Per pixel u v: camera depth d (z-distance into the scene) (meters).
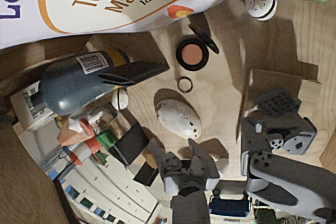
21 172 0.171
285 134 0.101
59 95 0.116
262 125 0.133
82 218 1.846
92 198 2.318
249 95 0.157
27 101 0.180
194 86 0.212
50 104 0.115
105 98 0.358
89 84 0.155
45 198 0.222
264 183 0.073
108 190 2.839
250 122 0.147
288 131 0.099
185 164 0.131
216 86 0.193
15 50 0.115
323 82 0.077
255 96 0.153
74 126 0.295
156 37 0.190
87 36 0.367
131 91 0.288
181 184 0.112
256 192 0.083
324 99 0.085
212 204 1.807
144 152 0.422
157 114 0.261
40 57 0.209
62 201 0.332
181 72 0.208
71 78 0.126
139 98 0.288
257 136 0.104
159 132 0.322
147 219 3.933
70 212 0.276
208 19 0.139
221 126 0.228
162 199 4.304
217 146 0.259
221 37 0.147
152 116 0.301
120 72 0.151
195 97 0.222
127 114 0.345
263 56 0.130
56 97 0.113
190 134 0.245
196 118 0.234
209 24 0.143
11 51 0.102
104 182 2.798
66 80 0.120
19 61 0.140
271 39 0.109
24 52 0.149
